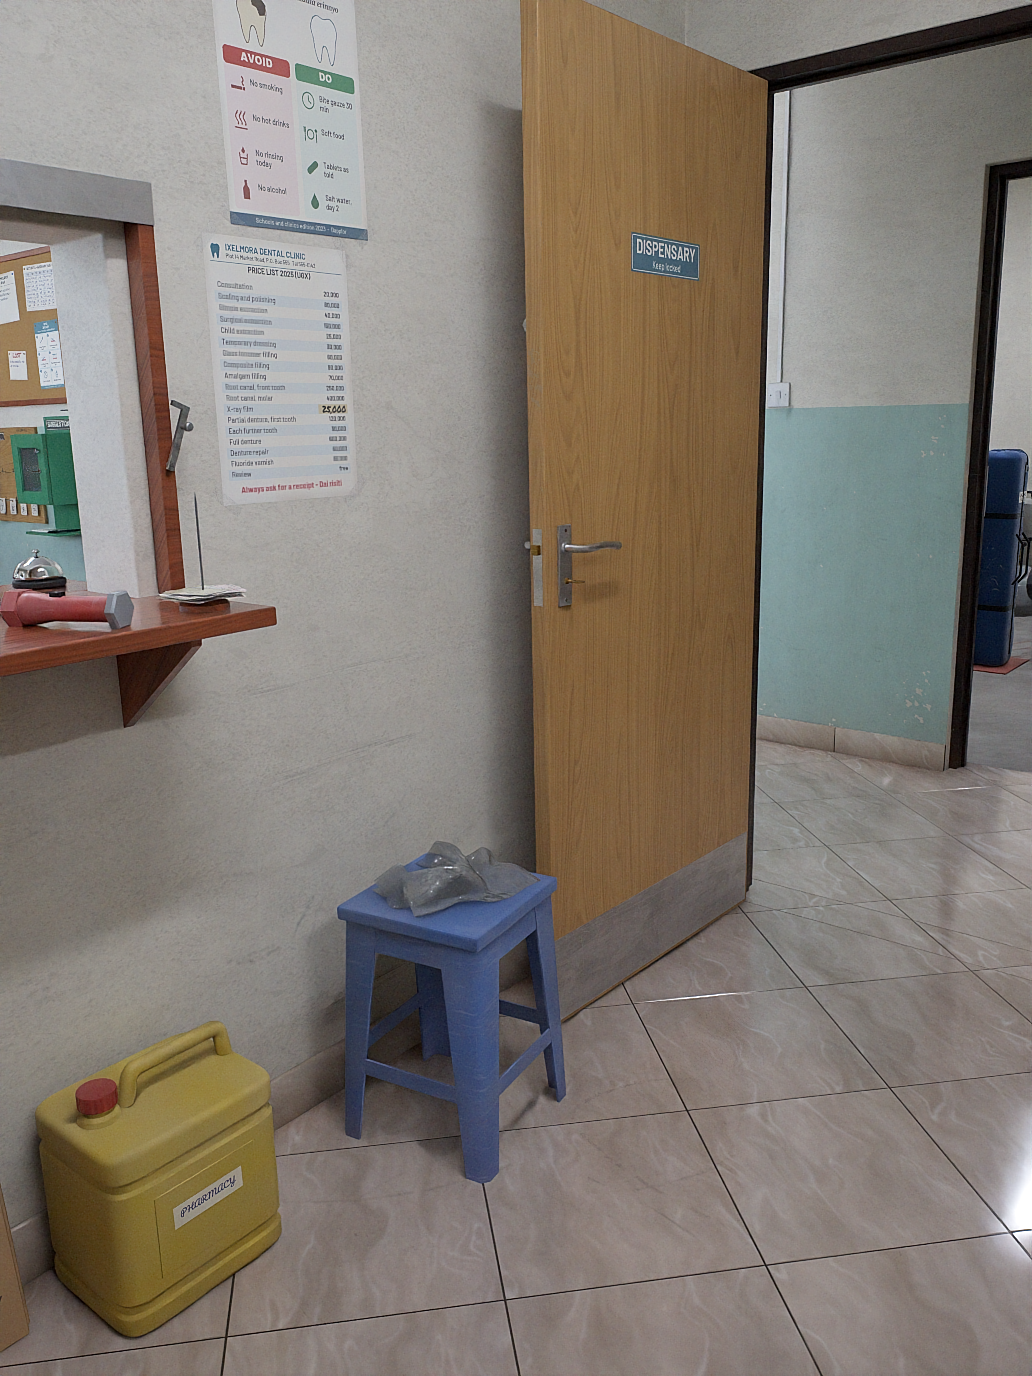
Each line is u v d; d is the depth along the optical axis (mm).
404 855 2278
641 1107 2132
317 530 1993
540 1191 1906
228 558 1854
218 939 1939
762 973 2635
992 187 3664
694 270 2428
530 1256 1758
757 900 3032
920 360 3873
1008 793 3834
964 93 3628
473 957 1860
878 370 3971
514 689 2486
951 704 4059
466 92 2138
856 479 4096
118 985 1796
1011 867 3212
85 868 1724
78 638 1400
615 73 2137
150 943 1833
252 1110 1712
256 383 1851
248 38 1757
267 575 1921
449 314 2179
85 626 1485
